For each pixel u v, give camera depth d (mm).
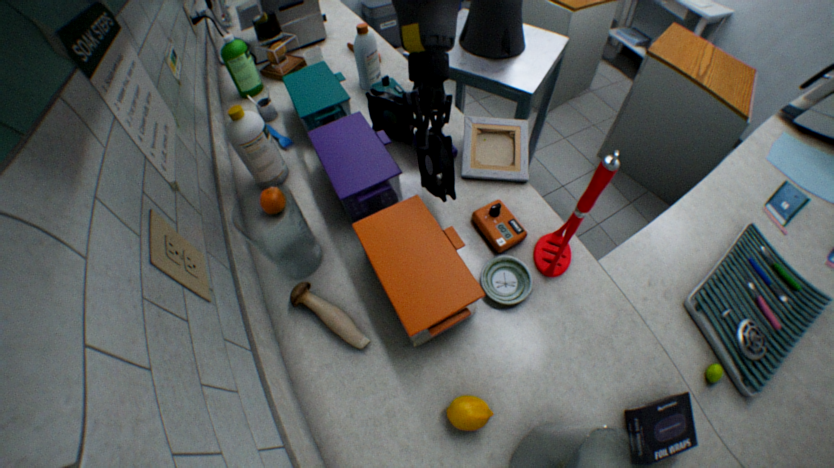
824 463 370
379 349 548
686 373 475
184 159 507
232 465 251
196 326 335
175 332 286
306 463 391
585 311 560
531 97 915
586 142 2009
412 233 542
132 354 202
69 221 177
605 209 1731
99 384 149
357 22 1196
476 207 692
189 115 614
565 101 2238
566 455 436
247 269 586
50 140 174
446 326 474
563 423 464
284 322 580
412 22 496
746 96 1123
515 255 628
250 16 1614
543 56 1012
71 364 134
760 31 1452
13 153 147
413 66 538
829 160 733
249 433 321
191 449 209
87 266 186
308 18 1022
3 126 147
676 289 564
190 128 595
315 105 740
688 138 1381
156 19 512
